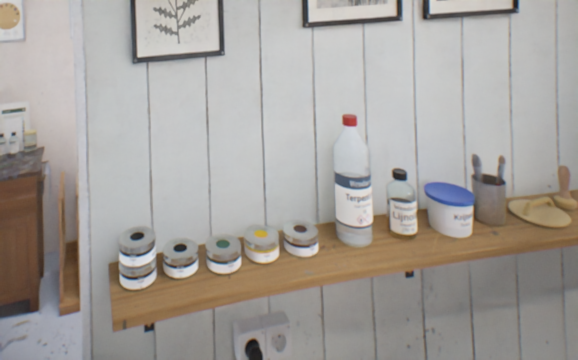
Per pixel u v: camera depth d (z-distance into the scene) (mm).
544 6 1370
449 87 1312
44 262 3577
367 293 1276
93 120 1087
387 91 1269
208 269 1065
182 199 1146
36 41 3507
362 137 1256
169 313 961
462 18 1314
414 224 1160
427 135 1302
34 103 3523
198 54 1125
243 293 998
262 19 1177
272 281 1023
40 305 3256
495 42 1339
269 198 1200
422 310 1318
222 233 1174
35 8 3496
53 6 3525
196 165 1151
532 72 1370
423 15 1279
